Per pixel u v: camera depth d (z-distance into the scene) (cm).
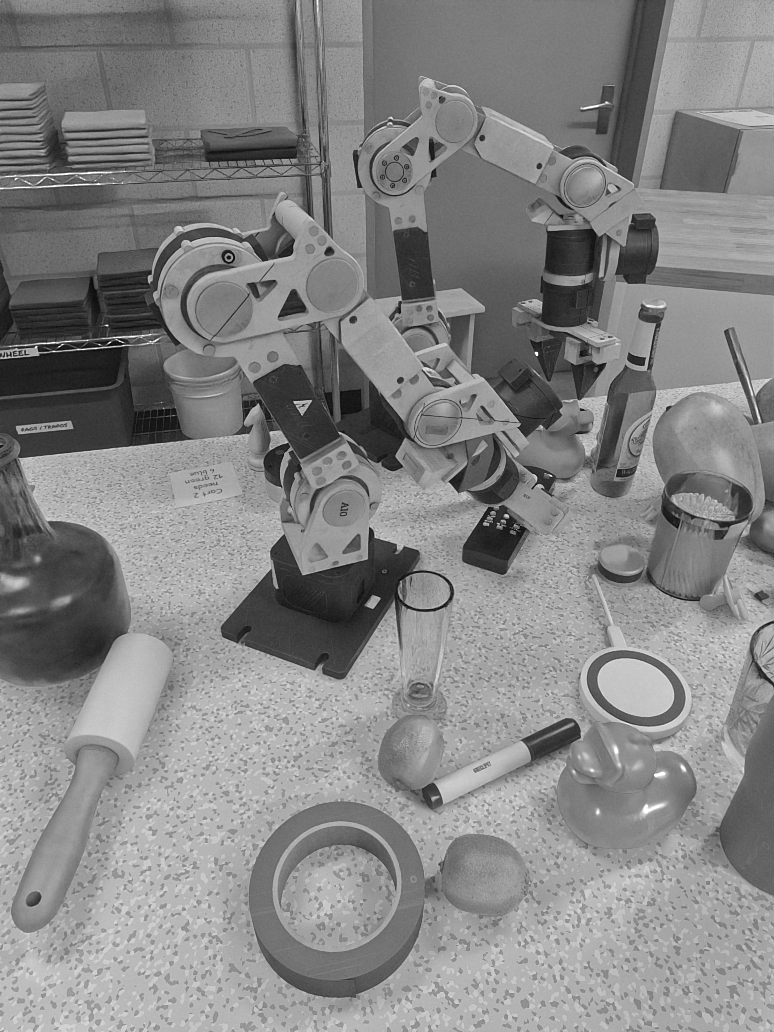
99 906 47.3
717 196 185.0
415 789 52.6
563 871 49.3
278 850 47.8
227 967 44.5
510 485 69.0
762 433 80.9
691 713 59.8
